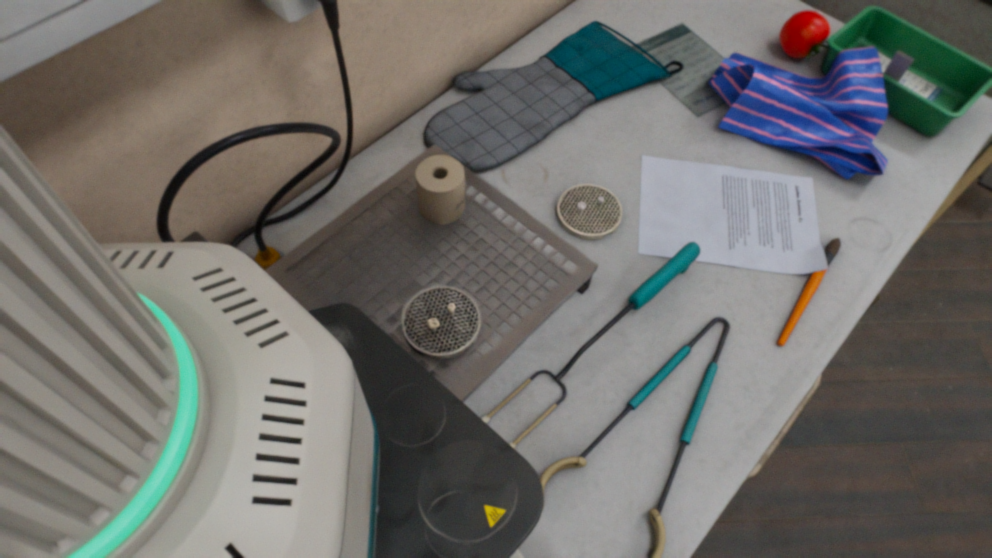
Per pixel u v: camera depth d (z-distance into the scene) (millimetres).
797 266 769
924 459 1499
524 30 971
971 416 1557
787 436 1515
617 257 768
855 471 1478
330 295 676
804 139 859
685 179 833
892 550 1393
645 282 714
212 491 308
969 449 1515
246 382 339
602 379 688
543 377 686
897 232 803
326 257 753
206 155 466
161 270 376
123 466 266
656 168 840
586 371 692
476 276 694
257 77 658
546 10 984
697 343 714
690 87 919
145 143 607
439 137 839
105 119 563
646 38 972
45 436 225
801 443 1507
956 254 1801
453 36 854
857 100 852
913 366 1620
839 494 1450
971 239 1830
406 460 494
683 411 673
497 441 504
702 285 752
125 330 262
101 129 566
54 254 217
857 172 851
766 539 1395
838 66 889
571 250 716
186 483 305
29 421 216
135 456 270
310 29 672
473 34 884
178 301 360
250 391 337
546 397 675
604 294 741
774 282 758
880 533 1410
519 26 955
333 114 772
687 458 648
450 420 511
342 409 363
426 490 483
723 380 692
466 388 629
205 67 607
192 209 696
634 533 609
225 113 654
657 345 711
